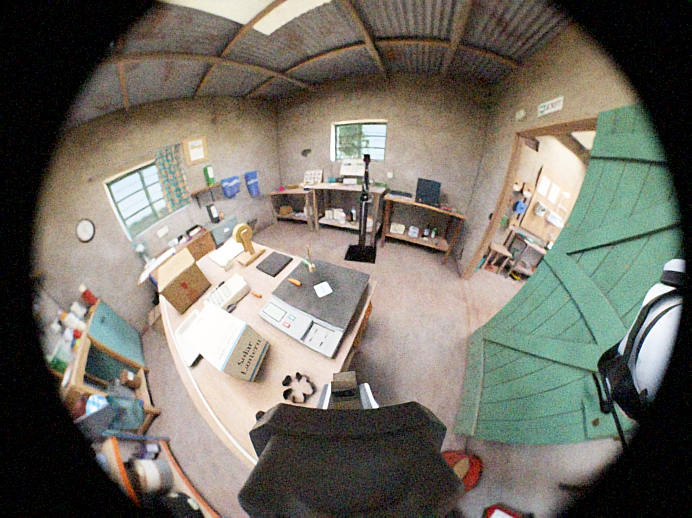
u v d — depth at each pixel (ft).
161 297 0.989
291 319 1.173
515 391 0.828
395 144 5.548
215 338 0.617
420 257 6.941
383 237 7.148
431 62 1.655
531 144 2.177
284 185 9.323
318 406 0.221
